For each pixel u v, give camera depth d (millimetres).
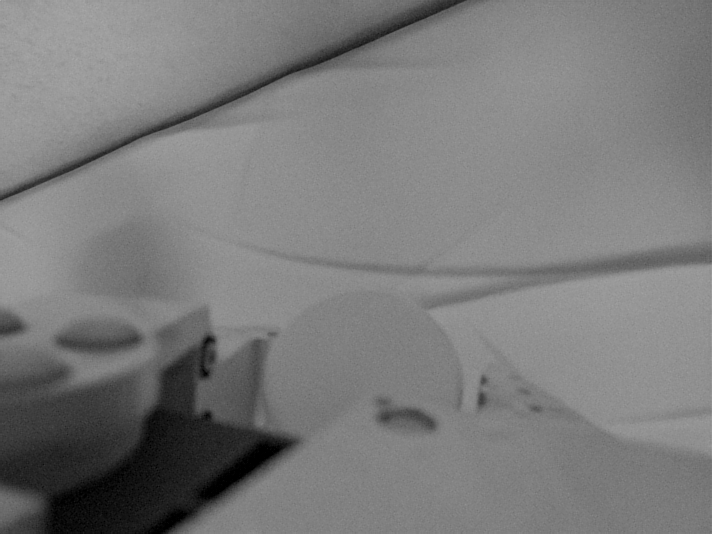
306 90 310
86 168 347
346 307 85
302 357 80
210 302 300
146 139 337
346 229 287
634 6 267
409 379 78
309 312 85
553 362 234
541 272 247
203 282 305
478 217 266
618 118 259
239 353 84
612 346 229
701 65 253
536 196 260
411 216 278
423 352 81
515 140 271
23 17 264
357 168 294
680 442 211
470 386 242
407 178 284
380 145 292
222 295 299
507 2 285
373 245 280
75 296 59
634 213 244
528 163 266
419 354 80
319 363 80
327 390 77
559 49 274
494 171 271
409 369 79
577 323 236
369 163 292
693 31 258
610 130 258
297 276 288
